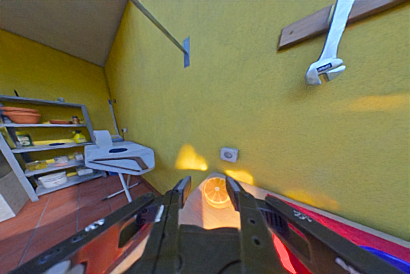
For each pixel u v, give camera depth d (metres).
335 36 0.168
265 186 0.334
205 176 0.515
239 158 0.373
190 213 0.233
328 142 0.226
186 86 0.470
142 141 1.017
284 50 0.240
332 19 0.166
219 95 0.372
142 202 0.058
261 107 0.295
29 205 0.892
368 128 0.190
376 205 0.203
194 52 0.403
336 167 0.226
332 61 0.174
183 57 0.445
